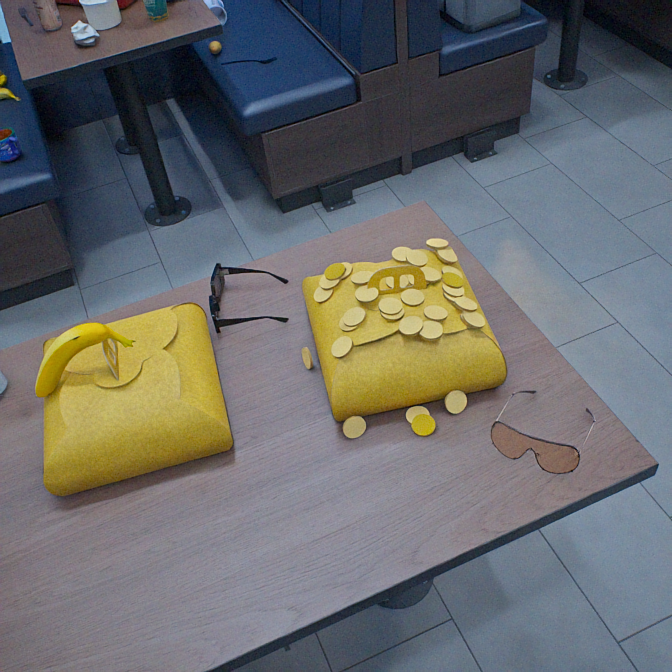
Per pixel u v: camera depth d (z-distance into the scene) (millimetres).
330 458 1227
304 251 1585
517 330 1373
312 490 1190
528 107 3057
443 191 2936
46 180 2470
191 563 1127
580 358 2304
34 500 1232
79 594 1112
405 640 1783
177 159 3287
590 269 2560
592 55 3516
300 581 1089
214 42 2872
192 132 3425
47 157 2552
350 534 1132
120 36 2388
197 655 1033
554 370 1302
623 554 1870
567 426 1221
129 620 1077
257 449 1255
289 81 2699
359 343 1219
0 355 1470
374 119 2808
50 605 1105
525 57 2894
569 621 1773
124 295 2720
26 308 2728
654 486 1987
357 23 2578
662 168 2890
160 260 2832
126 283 2763
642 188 2822
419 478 1185
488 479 1171
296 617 1054
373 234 1599
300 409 1302
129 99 2650
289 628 1045
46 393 1238
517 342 1353
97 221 3041
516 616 1794
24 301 2747
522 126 3181
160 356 1238
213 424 1198
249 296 1509
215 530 1160
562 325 2402
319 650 1789
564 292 2500
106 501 1217
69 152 3420
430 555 1096
